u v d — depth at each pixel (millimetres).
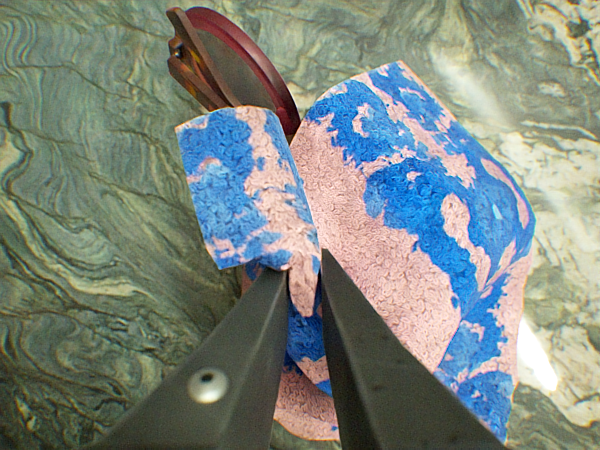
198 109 196
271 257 91
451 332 118
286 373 147
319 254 94
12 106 200
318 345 106
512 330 169
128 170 193
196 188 98
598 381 173
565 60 192
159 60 200
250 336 75
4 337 185
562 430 171
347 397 74
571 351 175
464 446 54
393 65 160
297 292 96
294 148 144
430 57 195
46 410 180
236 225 92
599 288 178
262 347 76
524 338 176
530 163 186
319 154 137
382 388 63
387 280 124
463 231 120
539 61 192
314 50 197
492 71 192
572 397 172
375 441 56
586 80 190
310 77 196
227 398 62
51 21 205
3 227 192
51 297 187
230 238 92
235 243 92
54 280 188
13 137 198
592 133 187
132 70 200
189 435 57
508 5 197
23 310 186
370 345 72
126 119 196
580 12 195
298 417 164
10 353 184
